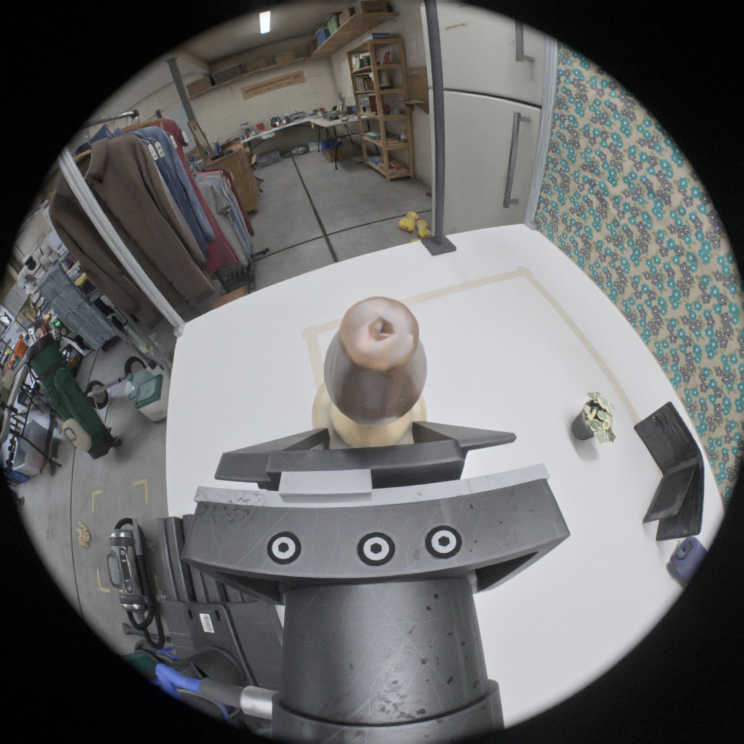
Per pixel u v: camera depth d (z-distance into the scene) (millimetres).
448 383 394
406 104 1930
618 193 301
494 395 374
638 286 350
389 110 2183
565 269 498
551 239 548
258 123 3828
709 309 199
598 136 263
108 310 1817
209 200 1224
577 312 433
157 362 1347
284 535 55
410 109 1995
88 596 747
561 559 240
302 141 4519
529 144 541
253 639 196
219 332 513
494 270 510
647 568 187
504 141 625
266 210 2807
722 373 192
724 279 152
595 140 276
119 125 2299
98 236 586
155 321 953
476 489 63
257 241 2389
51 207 356
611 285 421
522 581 238
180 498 340
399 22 1122
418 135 2230
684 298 249
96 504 1148
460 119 742
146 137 462
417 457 68
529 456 321
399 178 2835
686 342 267
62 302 717
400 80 1828
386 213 2332
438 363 413
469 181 927
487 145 708
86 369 1909
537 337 415
